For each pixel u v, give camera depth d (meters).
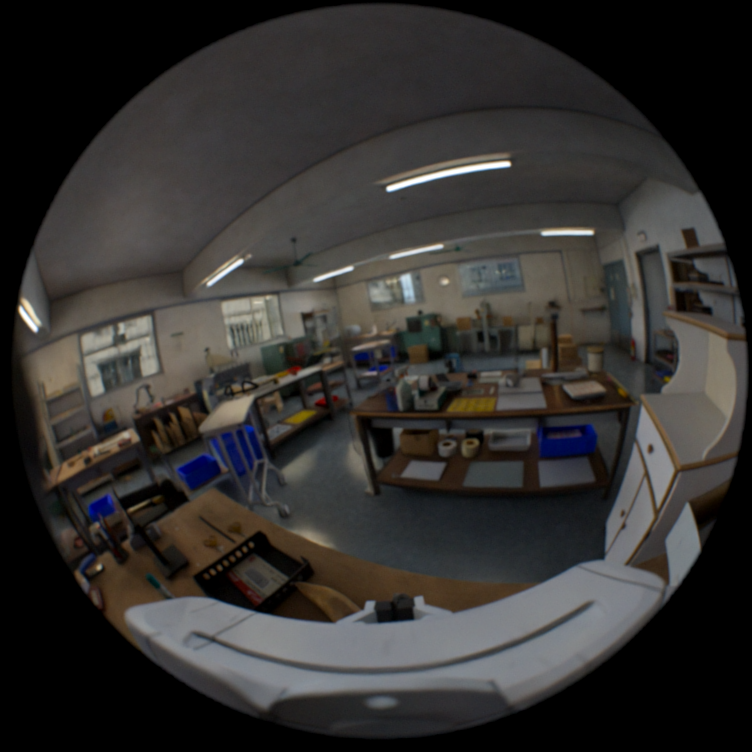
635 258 2.646
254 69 0.504
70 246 0.827
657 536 0.303
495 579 0.960
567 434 1.737
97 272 1.820
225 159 1.458
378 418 1.783
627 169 0.863
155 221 1.813
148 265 2.806
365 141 1.802
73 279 1.377
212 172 1.562
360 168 1.923
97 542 0.691
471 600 0.316
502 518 1.415
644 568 0.151
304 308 7.118
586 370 1.624
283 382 3.191
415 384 2.220
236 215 2.719
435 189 3.205
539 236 5.241
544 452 1.672
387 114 1.398
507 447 1.924
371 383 5.582
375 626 0.067
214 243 3.147
